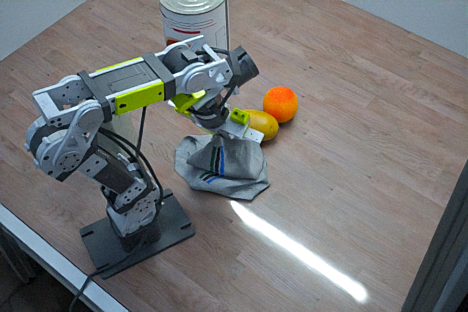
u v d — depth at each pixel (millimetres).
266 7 1707
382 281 1212
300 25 1658
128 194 1120
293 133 1440
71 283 1242
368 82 1526
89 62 1607
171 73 1017
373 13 1669
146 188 1136
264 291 1209
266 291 1209
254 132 1194
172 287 1222
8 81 1578
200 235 1289
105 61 1607
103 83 963
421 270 433
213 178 1340
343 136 1429
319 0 1715
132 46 1636
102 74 976
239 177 1344
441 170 1362
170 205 1324
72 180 1386
